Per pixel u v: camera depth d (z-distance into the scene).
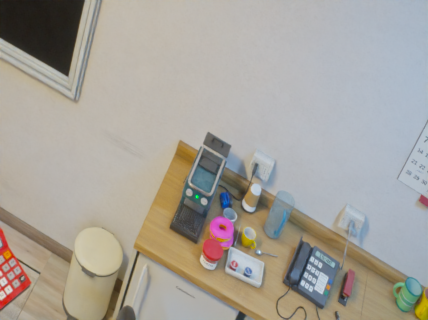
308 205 3.475
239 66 3.202
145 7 3.177
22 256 4.011
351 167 3.304
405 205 3.324
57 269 4.049
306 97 3.189
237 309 3.141
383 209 3.368
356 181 3.334
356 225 3.399
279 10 3.016
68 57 3.408
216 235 3.197
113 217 3.851
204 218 3.276
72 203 3.882
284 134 3.315
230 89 3.273
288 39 3.072
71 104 3.554
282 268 3.322
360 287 3.433
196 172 3.139
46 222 4.007
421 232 3.372
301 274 3.308
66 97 3.540
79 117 3.581
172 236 3.196
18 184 3.923
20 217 4.046
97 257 3.681
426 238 3.381
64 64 3.434
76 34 3.331
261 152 3.387
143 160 3.608
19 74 3.546
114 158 3.651
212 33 3.155
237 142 3.406
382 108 3.111
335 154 3.293
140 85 3.391
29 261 4.010
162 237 3.173
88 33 3.274
